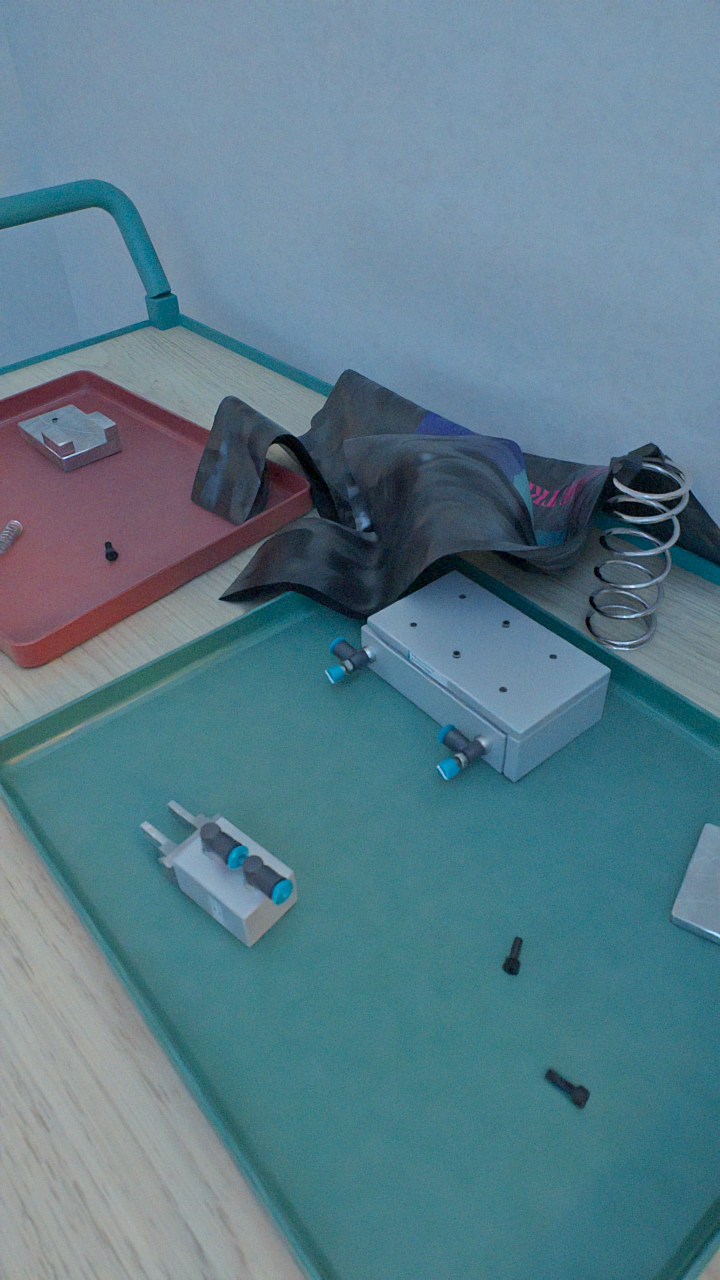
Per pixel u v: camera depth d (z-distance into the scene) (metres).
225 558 0.601
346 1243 0.303
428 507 0.491
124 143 0.950
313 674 0.513
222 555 0.596
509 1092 0.337
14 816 0.426
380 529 0.567
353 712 0.489
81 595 0.577
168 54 0.828
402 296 0.743
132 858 0.421
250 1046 0.353
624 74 0.525
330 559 0.547
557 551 0.468
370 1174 0.318
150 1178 0.322
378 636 0.493
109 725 0.488
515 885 0.403
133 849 0.425
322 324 0.839
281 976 0.374
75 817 0.441
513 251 0.639
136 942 0.388
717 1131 0.325
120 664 0.529
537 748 0.442
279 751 0.469
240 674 0.515
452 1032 0.354
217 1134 0.322
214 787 0.452
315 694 0.500
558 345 0.647
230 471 0.632
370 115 0.681
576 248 0.600
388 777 0.453
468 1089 0.338
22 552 0.616
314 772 0.457
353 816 0.435
